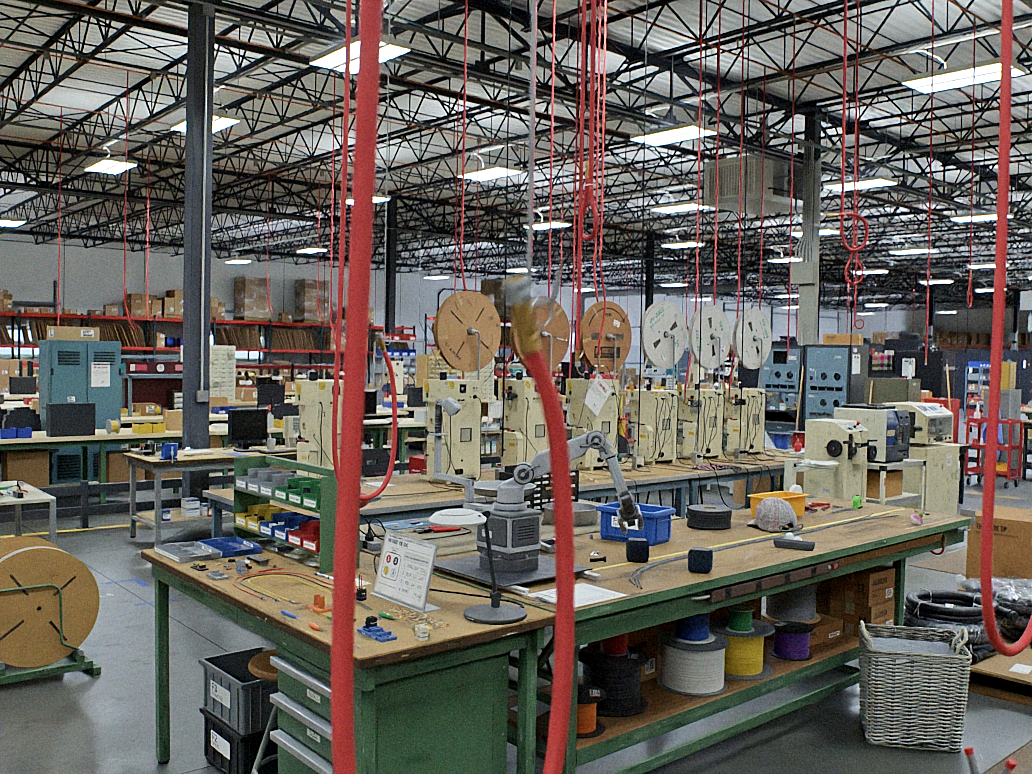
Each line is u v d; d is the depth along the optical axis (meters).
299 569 3.552
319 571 3.514
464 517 2.798
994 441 1.512
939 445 9.560
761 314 9.404
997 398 1.512
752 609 4.149
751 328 9.310
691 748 3.731
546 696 3.401
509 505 3.484
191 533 8.677
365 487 6.589
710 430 8.796
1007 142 1.506
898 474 8.571
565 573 0.861
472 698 2.919
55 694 4.545
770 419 15.225
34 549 4.710
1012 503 11.395
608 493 7.108
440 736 2.843
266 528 3.808
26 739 4.003
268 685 3.656
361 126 0.728
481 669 2.938
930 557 8.173
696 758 3.986
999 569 6.179
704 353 8.833
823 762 3.952
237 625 5.803
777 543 4.120
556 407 0.841
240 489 4.003
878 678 4.111
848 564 4.208
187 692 4.636
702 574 3.593
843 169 5.087
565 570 0.860
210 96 9.060
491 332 7.150
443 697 2.845
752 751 4.063
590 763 3.924
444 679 2.845
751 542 4.208
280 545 3.902
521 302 0.811
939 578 7.376
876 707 4.128
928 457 9.209
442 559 3.779
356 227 0.729
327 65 10.536
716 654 3.930
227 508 6.114
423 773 2.806
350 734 0.738
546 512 4.660
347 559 0.731
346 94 3.086
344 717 0.734
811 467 7.195
